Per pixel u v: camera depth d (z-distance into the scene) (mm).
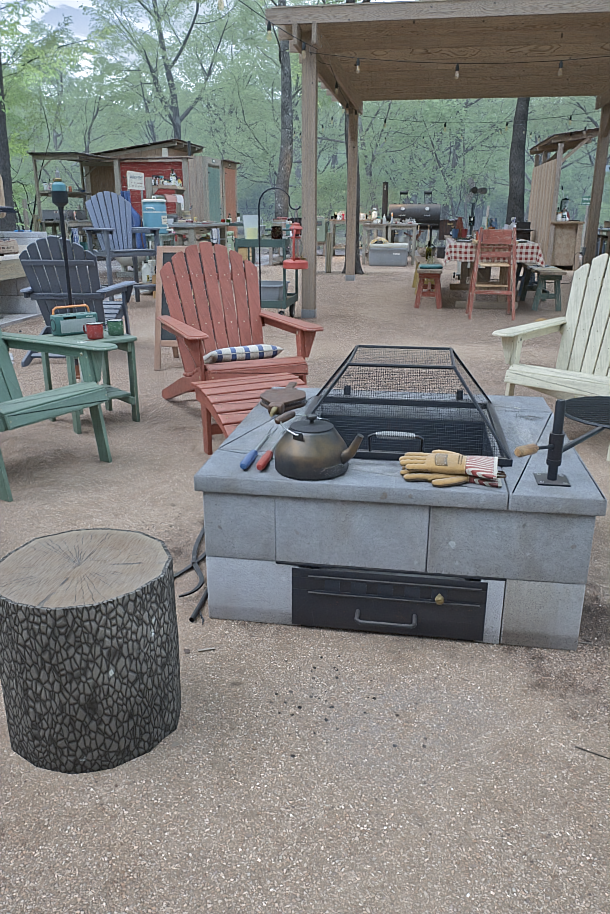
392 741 1557
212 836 1320
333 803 1394
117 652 1412
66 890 1215
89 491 2944
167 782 1445
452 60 8792
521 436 2201
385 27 7152
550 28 6931
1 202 7552
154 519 2679
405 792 1420
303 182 7331
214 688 1730
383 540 1864
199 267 4066
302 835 1322
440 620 1900
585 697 1699
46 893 1209
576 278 3918
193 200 14821
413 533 1845
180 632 1960
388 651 1876
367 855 1281
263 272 13575
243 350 3704
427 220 17776
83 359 3179
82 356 3177
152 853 1285
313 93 7056
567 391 3323
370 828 1337
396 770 1476
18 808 1381
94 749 1455
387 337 6565
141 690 1471
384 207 18057
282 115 18719
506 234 7416
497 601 1865
